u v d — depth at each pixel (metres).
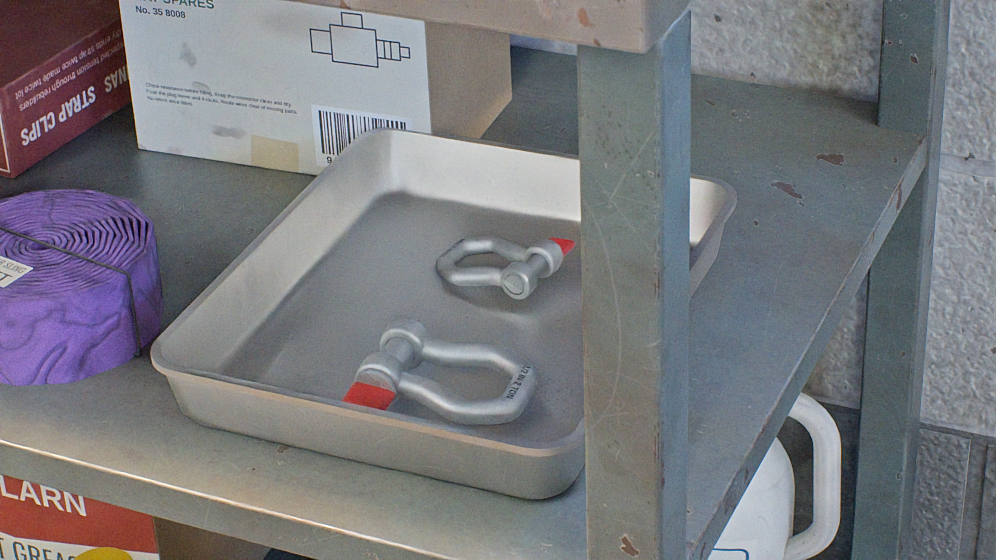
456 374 1.088
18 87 1.276
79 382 1.098
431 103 1.224
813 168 1.259
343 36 1.220
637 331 0.852
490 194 1.227
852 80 1.360
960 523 1.495
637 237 0.830
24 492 1.457
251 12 1.236
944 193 1.372
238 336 1.116
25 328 1.080
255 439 1.048
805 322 1.116
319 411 1.011
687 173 0.840
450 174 1.233
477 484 0.999
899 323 1.362
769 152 1.278
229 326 1.108
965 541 1.502
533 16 0.783
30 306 1.074
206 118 1.286
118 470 1.031
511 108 1.343
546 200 1.213
